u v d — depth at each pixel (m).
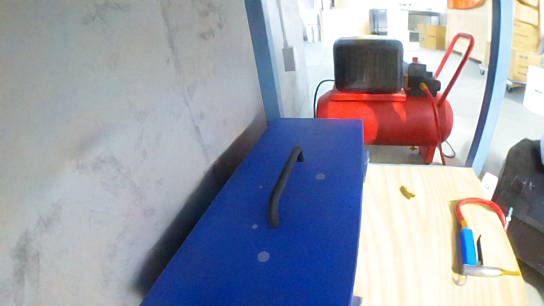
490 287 0.230
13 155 0.112
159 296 0.196
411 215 0.430
